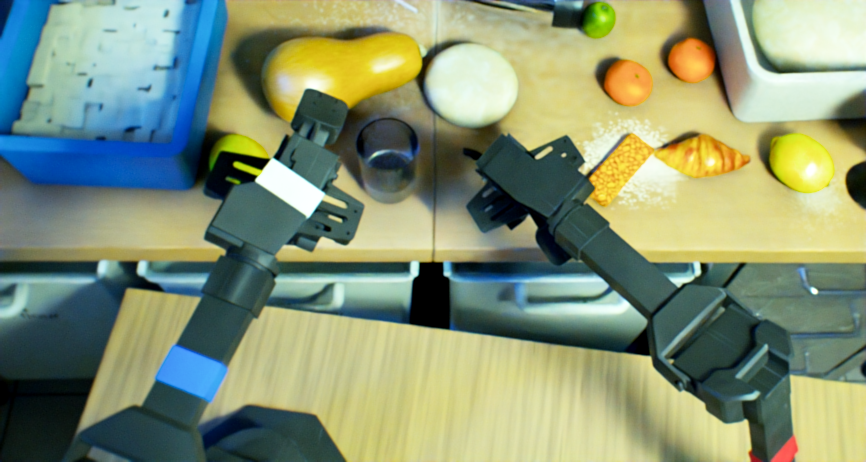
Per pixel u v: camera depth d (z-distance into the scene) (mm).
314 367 1141
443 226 1183
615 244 888
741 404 803
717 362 806
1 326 1441
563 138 1055
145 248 1119
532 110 1289
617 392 1176
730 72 1310
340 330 1169
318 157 774
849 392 1217
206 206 1154
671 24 1400
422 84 1287
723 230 1234
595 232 889
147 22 1182
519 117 1281
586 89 1319
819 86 1231
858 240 1254
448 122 1262
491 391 1155
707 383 786
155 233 1128
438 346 1175
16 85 1092
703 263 1383
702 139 1259
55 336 1501
